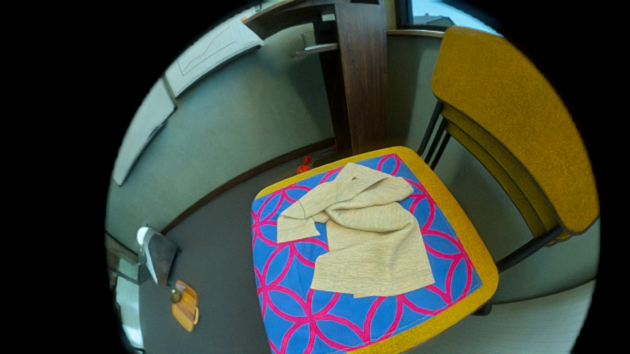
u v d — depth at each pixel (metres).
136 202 0.591
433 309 0.213
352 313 0.223
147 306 0.704
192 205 1.095
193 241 0.998
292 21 0.246
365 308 0.225
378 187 0.291
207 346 0.626
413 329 0.204
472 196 0.508
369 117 0.584
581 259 0.106
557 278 0.193
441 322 0.203
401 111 0.687
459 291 0.219
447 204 0.291
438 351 0.389
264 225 0.304
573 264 0.135
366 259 0.245
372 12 0.172
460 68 0.149
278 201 0.327
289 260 0.267
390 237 0.234
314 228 0.287
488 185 0.414
